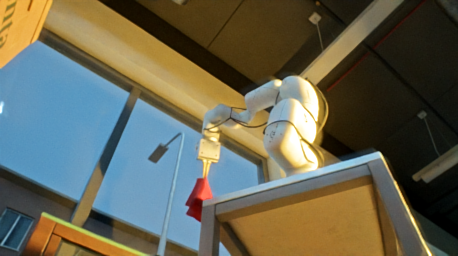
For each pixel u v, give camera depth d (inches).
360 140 151.95
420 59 125.62
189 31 120.04
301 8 114.41
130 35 95.28
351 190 21.81
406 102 138.43
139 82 90.80
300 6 113.98
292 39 121.59
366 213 23.37
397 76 122.79
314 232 24.83
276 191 21.41
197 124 96.84
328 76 131.22
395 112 141.79
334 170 20.73
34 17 15.76
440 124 145.63
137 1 113.33
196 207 45.77
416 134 149.43
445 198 161.67
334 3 113.08
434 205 165.14
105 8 96.43
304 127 35.74
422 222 153.94
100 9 94.22
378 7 89.31
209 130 52.07
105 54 85.58
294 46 123.31
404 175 166.55
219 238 21.52
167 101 93.81
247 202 21.71
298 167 33.33
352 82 132.74
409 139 151.35
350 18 116.29
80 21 83.83
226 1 113.20
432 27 117.27
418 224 148.10
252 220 23.96
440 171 123.65
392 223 16.73
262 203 21.20
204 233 21.14
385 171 19.10
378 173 19.20
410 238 15.51
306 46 123.27
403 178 167.96
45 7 16.31
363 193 22.00
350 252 26.65
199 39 121.92
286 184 21.52
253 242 25.73
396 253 25.07
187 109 96.35
